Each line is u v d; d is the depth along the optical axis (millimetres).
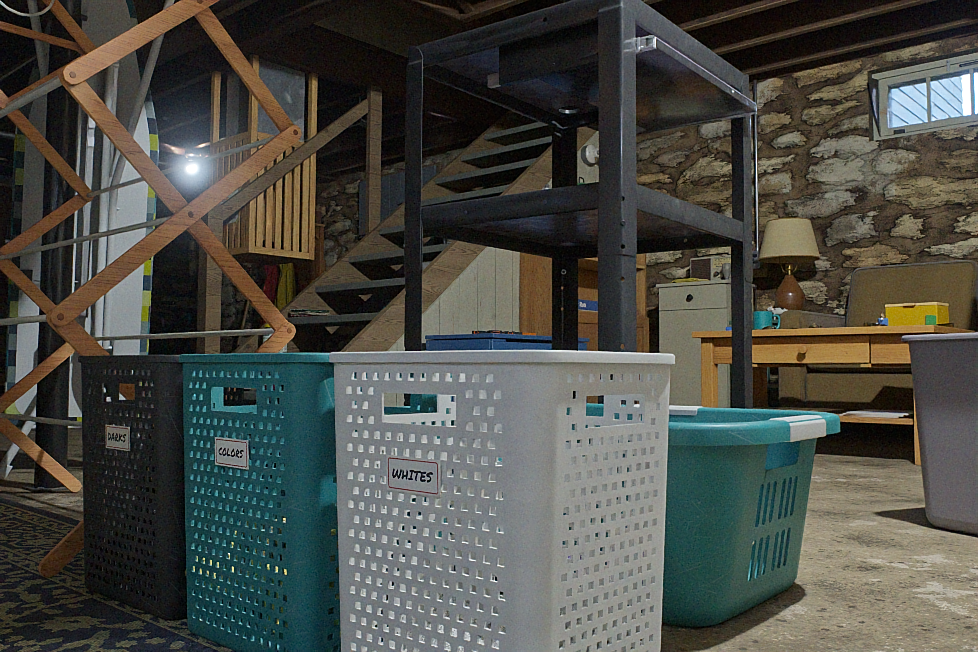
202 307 4481
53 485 2162
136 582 1077
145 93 2436
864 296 4412
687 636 1011
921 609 1123
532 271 4750
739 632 1026
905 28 4491
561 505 676
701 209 1950
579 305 4713
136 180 1992
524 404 665
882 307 4338
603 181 1684
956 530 1658
